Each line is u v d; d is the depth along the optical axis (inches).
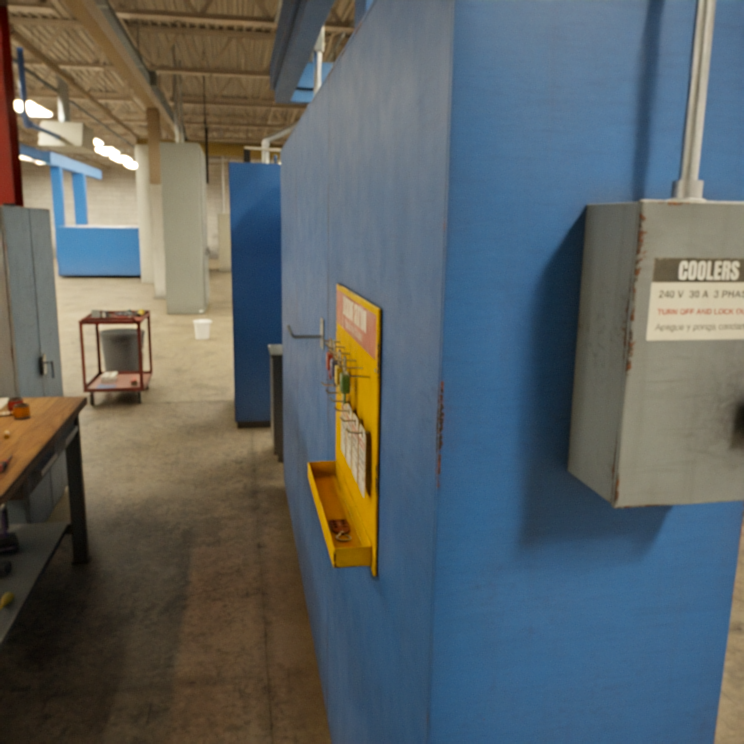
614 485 36.06
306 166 110.70
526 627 43.21
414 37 43.12
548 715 44.81
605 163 38.22
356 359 65.13
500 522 41.45
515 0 35.67
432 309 40.50
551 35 36.34
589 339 38.47
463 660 42.88
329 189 84.03
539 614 43.19
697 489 36.78
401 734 51.32
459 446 40.01
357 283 65.80
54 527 145.10
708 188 39.58
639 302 34.07
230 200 231.45
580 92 37.20
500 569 42.07
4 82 205.26
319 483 77.84
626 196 38.81
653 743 46.77
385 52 51.42
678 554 44.13
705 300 34.65
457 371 39.09
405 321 47.15
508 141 37.04
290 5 193.09
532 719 44.65
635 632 44.73
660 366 34.96
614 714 45.72
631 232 34.13
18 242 147.45
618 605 44.09
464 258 37.88
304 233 116.54
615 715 45.75
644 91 37.81
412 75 43.81
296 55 223.94
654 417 35.47
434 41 38.86
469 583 41.89
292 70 246.18
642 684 45.64
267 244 236.37
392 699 54.23
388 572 54.64
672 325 34.60
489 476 40.72
